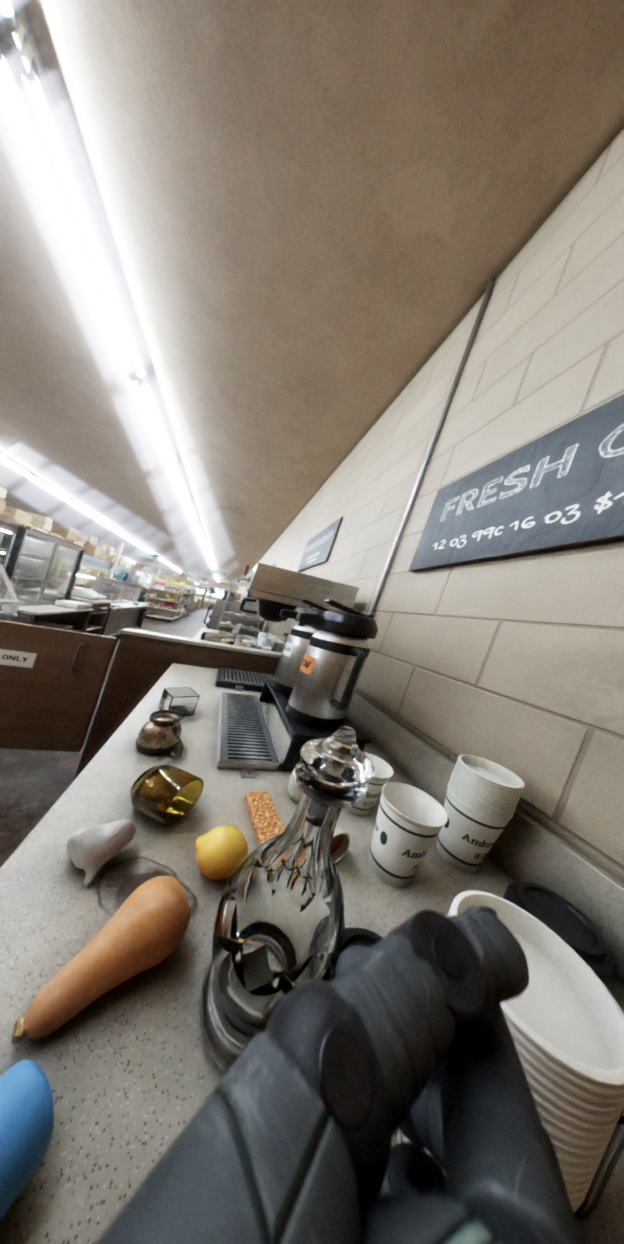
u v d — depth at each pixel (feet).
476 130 2.555
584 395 1.960
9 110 2.991
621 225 2.120
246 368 5.643
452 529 2.691
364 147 2.767
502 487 2.289
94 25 2.431
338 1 2.141
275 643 5.488
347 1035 0.194
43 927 0.856
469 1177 0.166
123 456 10.851
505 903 0.697
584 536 1.616
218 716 2.653
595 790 1.296
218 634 6.495
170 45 2.451
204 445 8.857
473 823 1.374
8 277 4.788
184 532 22.472
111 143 3.074
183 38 2.408
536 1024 0.512
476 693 1.995
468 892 0.704
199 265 4.044
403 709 2.620
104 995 0.743
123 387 6.946
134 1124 0.575
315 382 5.639
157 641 4.314
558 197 2.827
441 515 2.920
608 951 1.007
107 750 1.789
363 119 2.616
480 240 3.232
